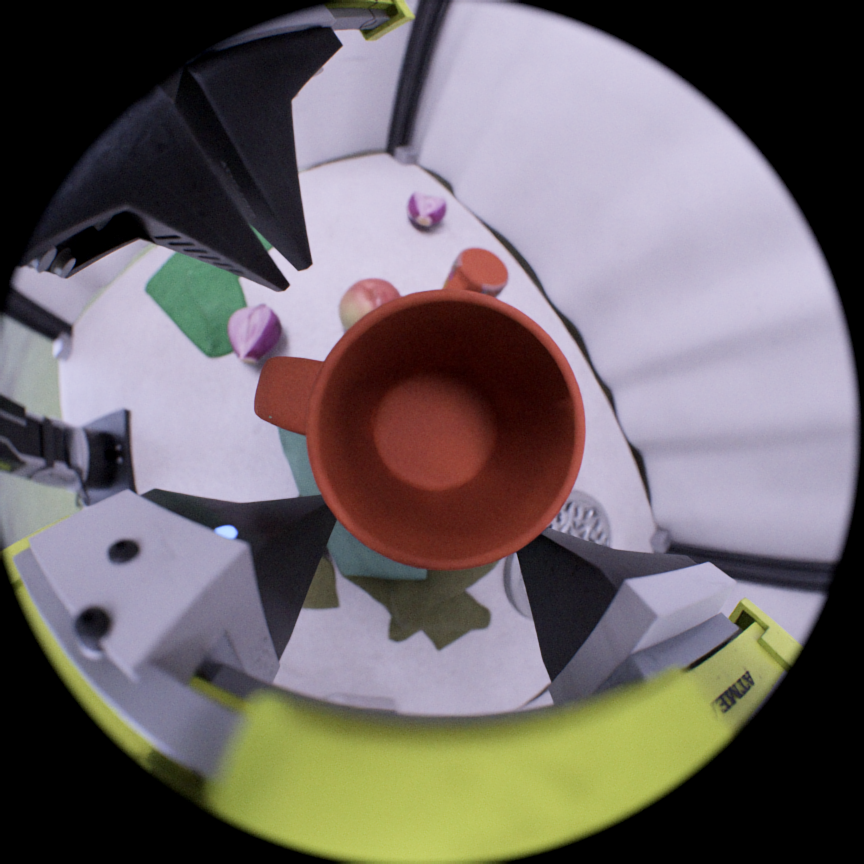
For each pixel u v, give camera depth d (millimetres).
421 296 64
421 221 354
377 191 385
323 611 285
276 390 69
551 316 422
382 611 301
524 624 340
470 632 321
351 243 358
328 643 278
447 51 143
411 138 382
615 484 410
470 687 307
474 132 287
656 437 366
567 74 96
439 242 393
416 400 145
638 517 419
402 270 369
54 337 160
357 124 316
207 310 277
